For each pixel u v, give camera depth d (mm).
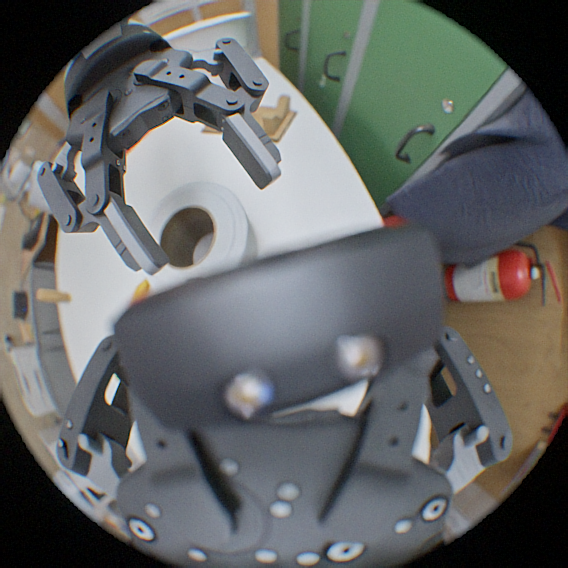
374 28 87
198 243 319
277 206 326
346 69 245
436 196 233
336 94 345
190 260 300
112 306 306
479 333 532
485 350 491
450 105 114
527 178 68
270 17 446
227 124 65
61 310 303
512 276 258
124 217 57
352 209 327
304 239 321
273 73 377
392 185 350
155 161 339
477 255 330
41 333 391
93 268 314
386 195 387
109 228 58
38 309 405
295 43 299
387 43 105
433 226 287
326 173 334
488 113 67
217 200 216
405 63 119
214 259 209
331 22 131
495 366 419
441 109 135
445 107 124
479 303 524
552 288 149
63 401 370
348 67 235
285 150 339
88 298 306
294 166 335
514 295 262
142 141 349
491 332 459
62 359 507
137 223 69
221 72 63
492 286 338
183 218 236
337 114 401
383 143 308
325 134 345
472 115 93
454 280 510
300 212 325
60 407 322
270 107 341
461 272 477
